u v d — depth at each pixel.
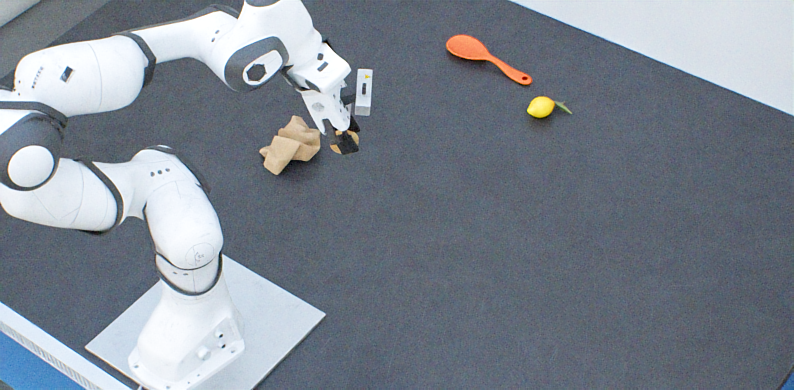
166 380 2.465
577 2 3.060
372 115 2.950
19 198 2.109
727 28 2.832
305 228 2.732
